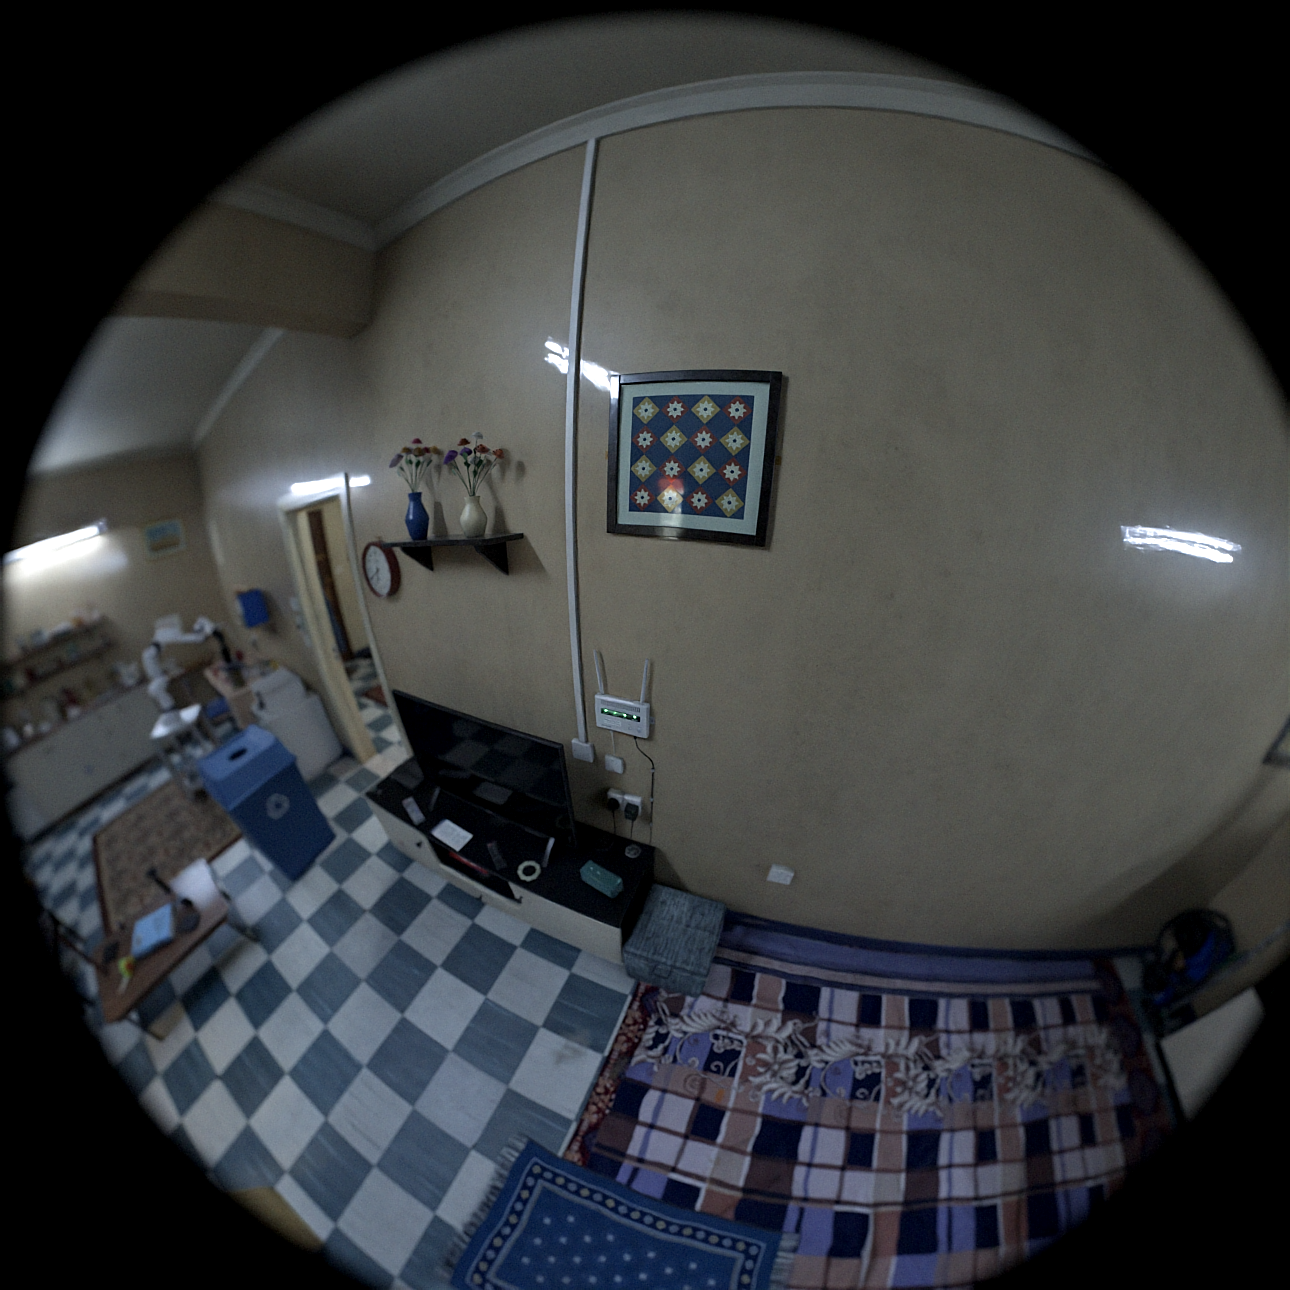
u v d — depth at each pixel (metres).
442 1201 0.442
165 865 1.086
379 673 1.718
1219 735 0.530
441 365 0.878
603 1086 0.965
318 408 1.085
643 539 0.988
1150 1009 0.672
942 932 1.335
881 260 0.469
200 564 2.223
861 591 0.870
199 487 1.937
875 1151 0.668
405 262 0.689
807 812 1.238
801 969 1.449
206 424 1.429
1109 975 0.976
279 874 1.436
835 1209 0.499
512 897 1.498
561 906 1.277
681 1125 0.842
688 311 0.664
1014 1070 0.783
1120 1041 0.648
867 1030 1.139
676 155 0.418
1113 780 0.780
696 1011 1.280
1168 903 0.816
